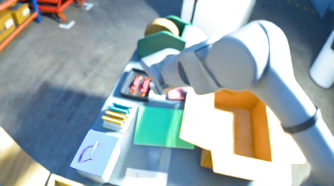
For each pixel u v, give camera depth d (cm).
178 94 93.2
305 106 20.3
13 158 32.7
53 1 232.2
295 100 20.5
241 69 20.7
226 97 89.1
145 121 82.8
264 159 69.4
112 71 208.8
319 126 19.7
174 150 77.0
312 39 292.2
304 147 20.5
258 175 55.7
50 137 157.1
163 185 68.7
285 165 76.6
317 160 19.6
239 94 86.1
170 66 35.3
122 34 250.7
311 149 19.9
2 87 182.6
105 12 279.7
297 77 229.3
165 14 290.1
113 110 81.7
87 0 298.1
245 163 60.1
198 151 77.6
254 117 87.4
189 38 95.0
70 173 68.2
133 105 88.6
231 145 80.1
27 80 191.4
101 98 185.7
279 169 75.4
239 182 71.4
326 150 19.1
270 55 20.6
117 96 91.0
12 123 160.0
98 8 285.2
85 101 182.1
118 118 79.6
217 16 214.8
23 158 35.3
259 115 82.5
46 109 173.0
